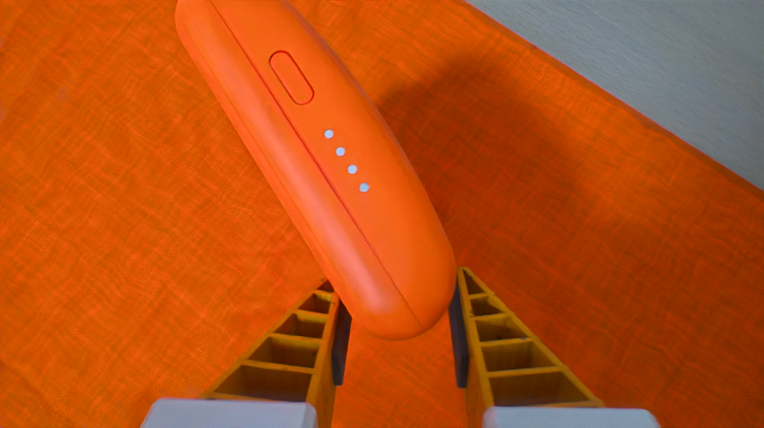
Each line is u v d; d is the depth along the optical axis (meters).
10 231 0.239
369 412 0.219
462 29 0.254
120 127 0.248
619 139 0.240
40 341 0.228
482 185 0.237
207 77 0.109
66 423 0.220
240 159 0.243
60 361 0.226
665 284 0.226
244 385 0.094
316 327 0.108
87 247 0.236
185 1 0.108
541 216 0.234
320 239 0.098
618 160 0.238
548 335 0.223
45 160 0.245
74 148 0.246
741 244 0.229
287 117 0.101
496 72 0.248
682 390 0.217
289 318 0.107
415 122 0.244
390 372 0.222
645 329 0.222
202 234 0.236
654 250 0.229
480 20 0.254
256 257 0.233
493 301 0.113
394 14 0.256
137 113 0.249
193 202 0.239
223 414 0.076
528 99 0.245
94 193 0.241
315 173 0.099
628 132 0.241
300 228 0.102
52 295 0.232
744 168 0.237
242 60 0.104
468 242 0.232
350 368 0.222
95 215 0.239
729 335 0.221
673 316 0.223
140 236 0.237
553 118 0.243
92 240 0.237
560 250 0.230
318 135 0.100
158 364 0.225
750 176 0.236
